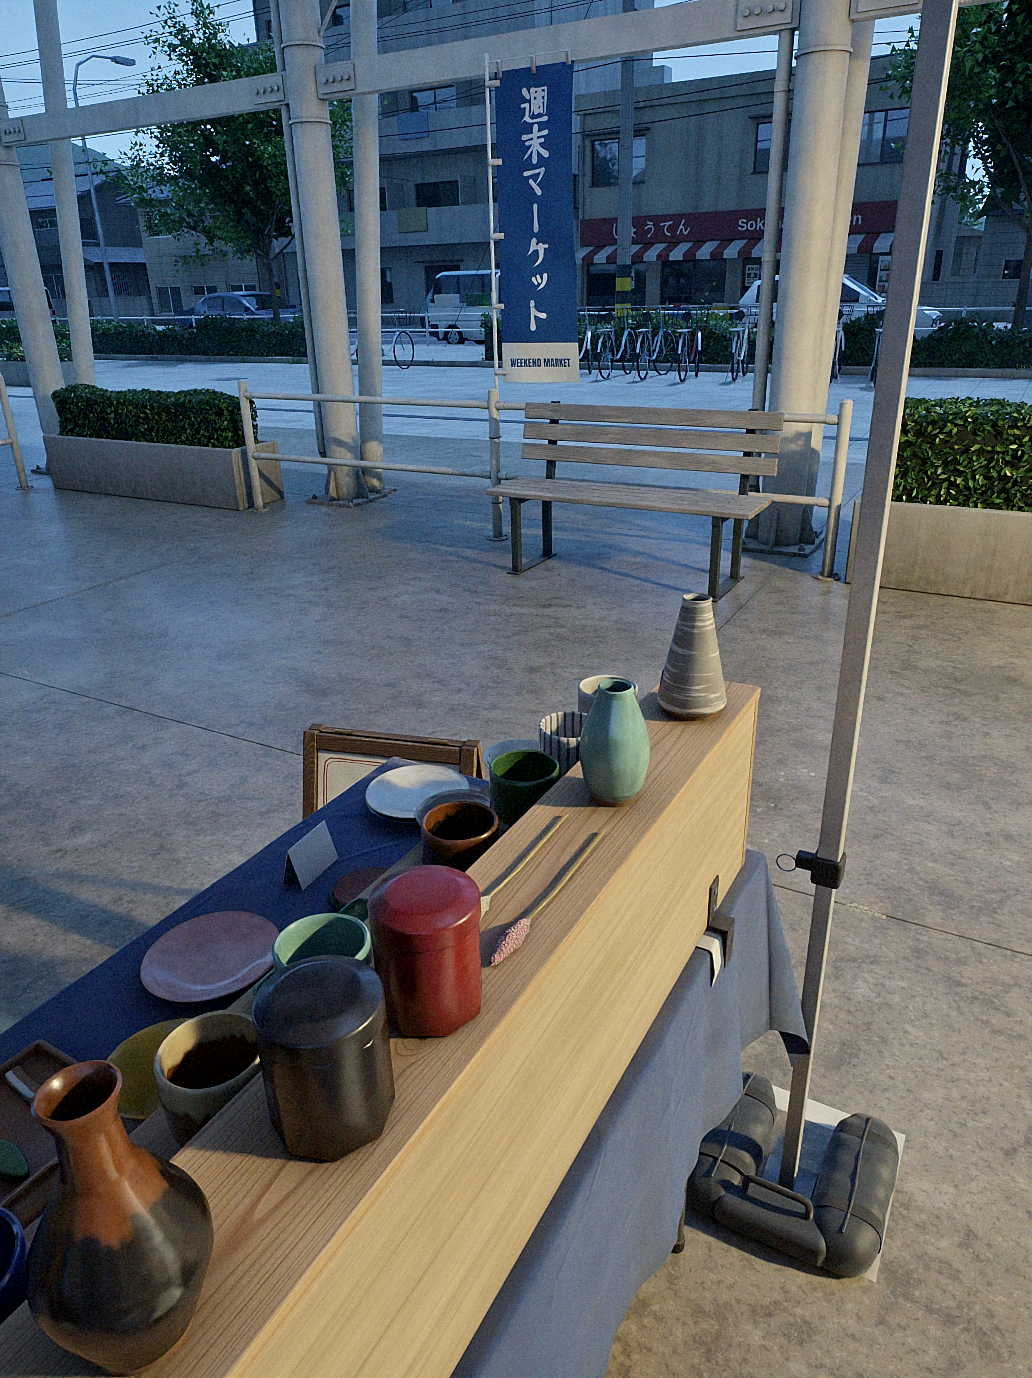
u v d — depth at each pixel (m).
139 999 1.014
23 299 7.528
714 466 4.576
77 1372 0.425
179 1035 0.629
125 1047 0.769
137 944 1.100
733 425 4.499
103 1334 0.387
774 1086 1.752
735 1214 1.461
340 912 0.980
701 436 4.584
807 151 4.437
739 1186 1.497
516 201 4.859
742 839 1.188
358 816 1.355
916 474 4.340
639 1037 0.927
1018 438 4.108
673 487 4.935
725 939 1.091
